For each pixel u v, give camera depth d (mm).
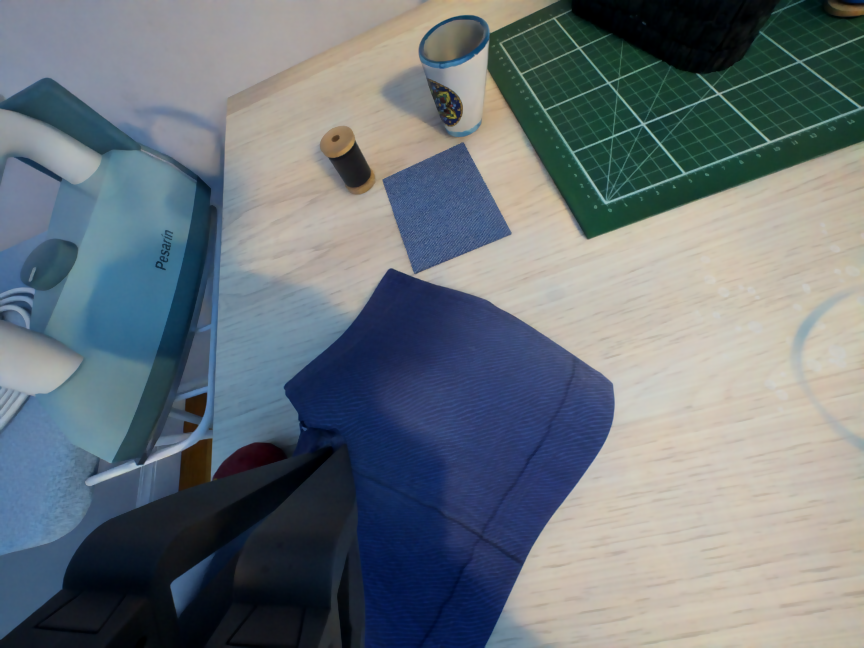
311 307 224
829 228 158
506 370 143
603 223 186
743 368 147
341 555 60
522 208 207
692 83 203
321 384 154
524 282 189
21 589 786
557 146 213
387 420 134
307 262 240
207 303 737
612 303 172
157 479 1143
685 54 201
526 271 191
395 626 146
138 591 56
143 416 232
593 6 237
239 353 227
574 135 213
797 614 117
